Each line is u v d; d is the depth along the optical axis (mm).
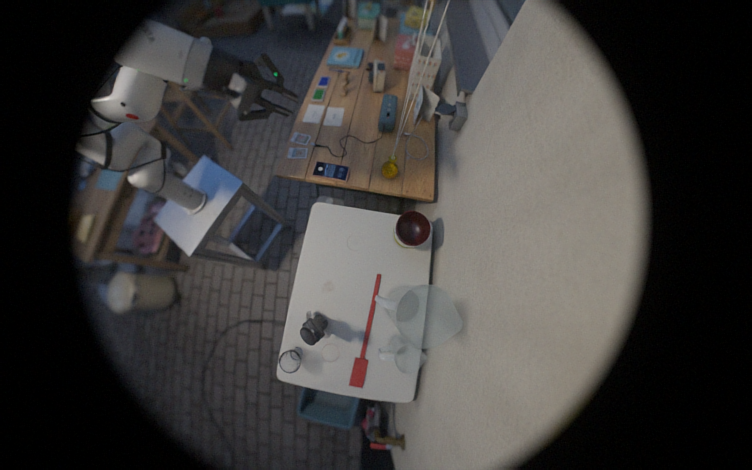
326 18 2534
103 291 1231
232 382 1164
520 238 324
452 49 689
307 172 814
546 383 202
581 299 190
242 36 2406
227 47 2321
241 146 1756
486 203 456
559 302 221
